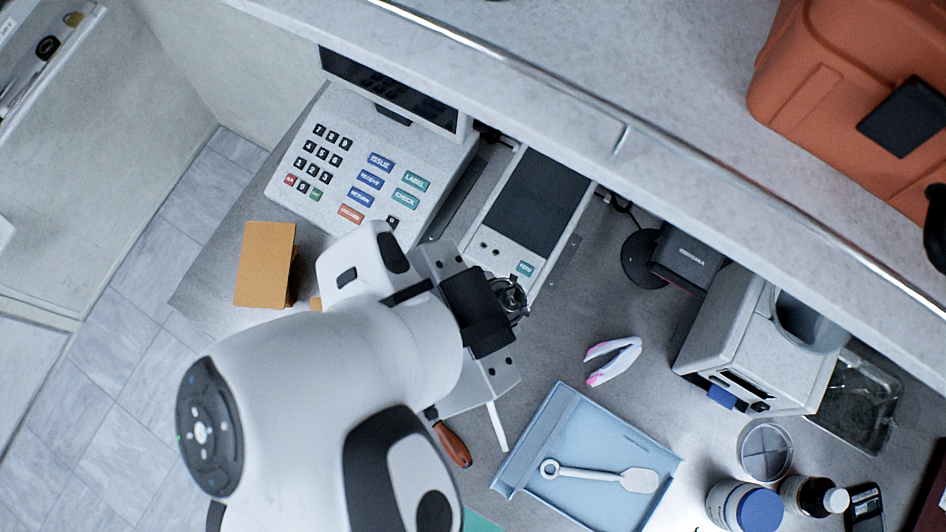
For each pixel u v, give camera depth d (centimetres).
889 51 20.7
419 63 33.9
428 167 83.6
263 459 25.0
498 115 32.6
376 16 35.2
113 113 154.0
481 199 87.6
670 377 77.8
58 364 181.7
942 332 26.4
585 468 73.6
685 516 72.1
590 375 77.1
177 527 163.8
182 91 175.9
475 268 42.0
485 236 73.2
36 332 166.3
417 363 34.0
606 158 31.0
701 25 33.3
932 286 27.3
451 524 29.8
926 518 65.1
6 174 129.3
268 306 79.0
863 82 22.9
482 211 74.2
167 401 175.5
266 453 25.1
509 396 79.2
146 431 173.3
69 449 173.3
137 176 177.6
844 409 73.2
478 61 33.6
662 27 33.4
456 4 35.0
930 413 71.2
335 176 86.4
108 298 187.3
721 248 30.4
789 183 29.9
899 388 70.9
